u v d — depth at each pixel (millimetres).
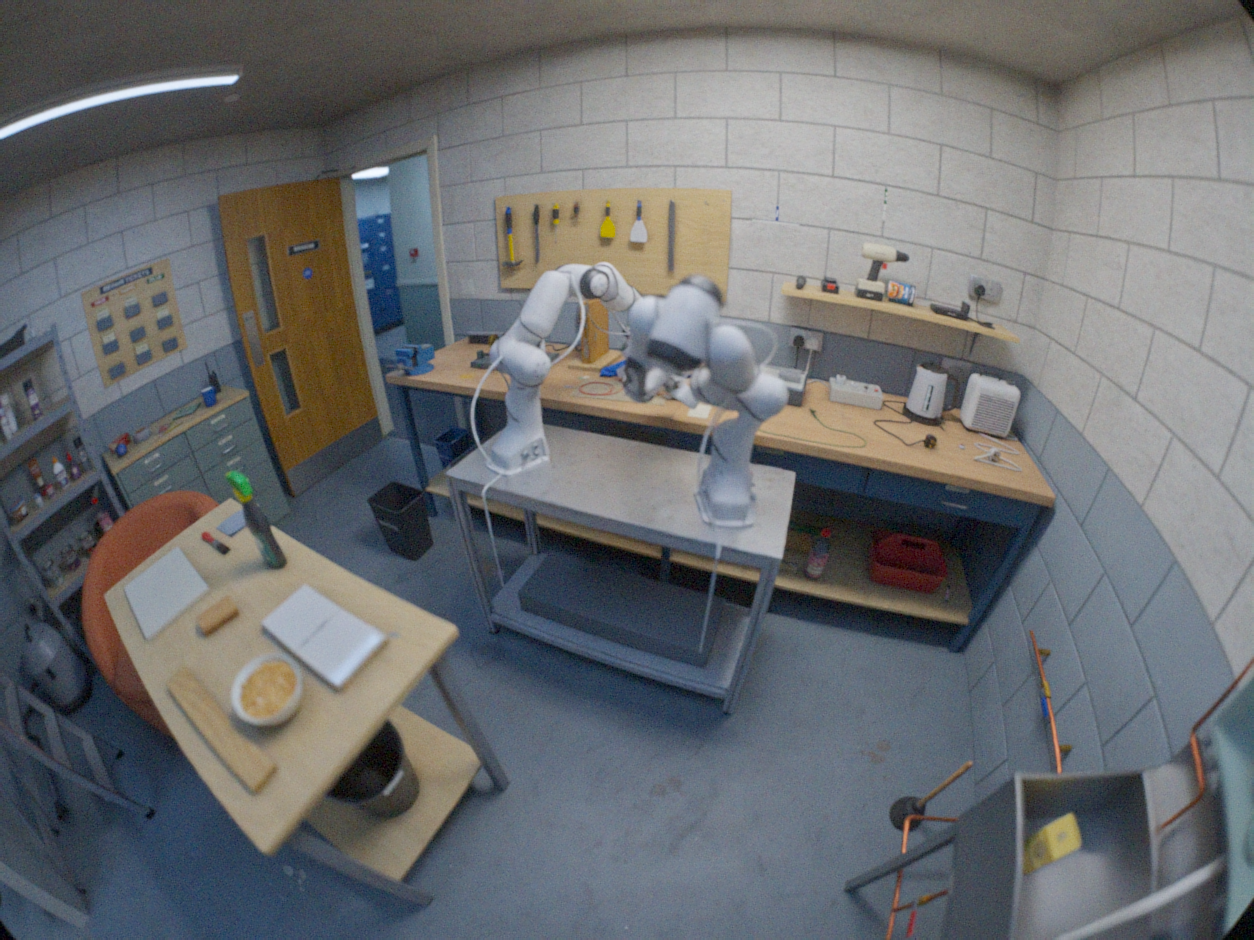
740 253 1854
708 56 1448
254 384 2297
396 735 1038
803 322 1891
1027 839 448
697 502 1312
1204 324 431
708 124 1615
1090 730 640
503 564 2263
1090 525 932
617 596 1757
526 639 1862
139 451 1478
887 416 1651
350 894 849
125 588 806
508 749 1415
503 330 2524
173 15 408
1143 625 580
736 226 1802
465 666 1723
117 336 1448
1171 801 238
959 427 1580
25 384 846
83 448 1233
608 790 1292
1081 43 487
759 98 1478
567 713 1558
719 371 945
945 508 1388
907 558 1797
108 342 1396
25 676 813
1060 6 390
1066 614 953
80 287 1143
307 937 660
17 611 857
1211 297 389
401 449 3299
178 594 835
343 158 2335
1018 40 701
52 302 995
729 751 1403
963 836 529
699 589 2112
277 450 2531
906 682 1557
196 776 1024
